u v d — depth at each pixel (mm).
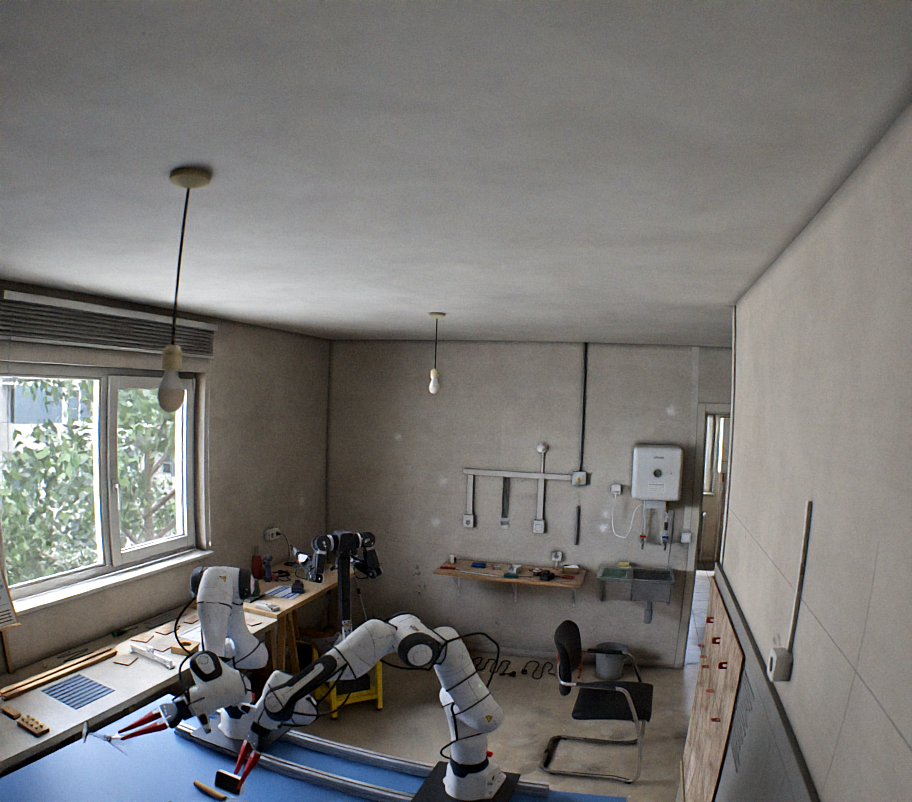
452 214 1525
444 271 2266
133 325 3030
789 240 1504
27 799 1313
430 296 2863
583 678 4513
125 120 870
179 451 3654
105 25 577
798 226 1369
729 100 797
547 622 4903
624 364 4761
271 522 4518
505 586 4990
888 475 841
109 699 2143
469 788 1749
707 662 2460
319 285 2607
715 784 1736
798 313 1476
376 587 5270
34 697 1971
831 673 977
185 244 1802
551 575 4522
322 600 5299
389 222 1609
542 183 1262
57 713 1908
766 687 1395
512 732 3662
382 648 1637
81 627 2636
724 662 1975
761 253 1679
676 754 3289
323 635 4652
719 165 1061
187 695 1445
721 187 1180
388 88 843
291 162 1147
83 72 682
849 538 1002
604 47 698
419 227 1657
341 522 5348
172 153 1048
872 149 857
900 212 773
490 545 5021
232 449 4035
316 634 4667
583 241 1736
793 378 1531
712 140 953
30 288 2336
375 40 702
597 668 4532
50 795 1381
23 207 1253
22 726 1722
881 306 887
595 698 3224
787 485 1541
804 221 1323
